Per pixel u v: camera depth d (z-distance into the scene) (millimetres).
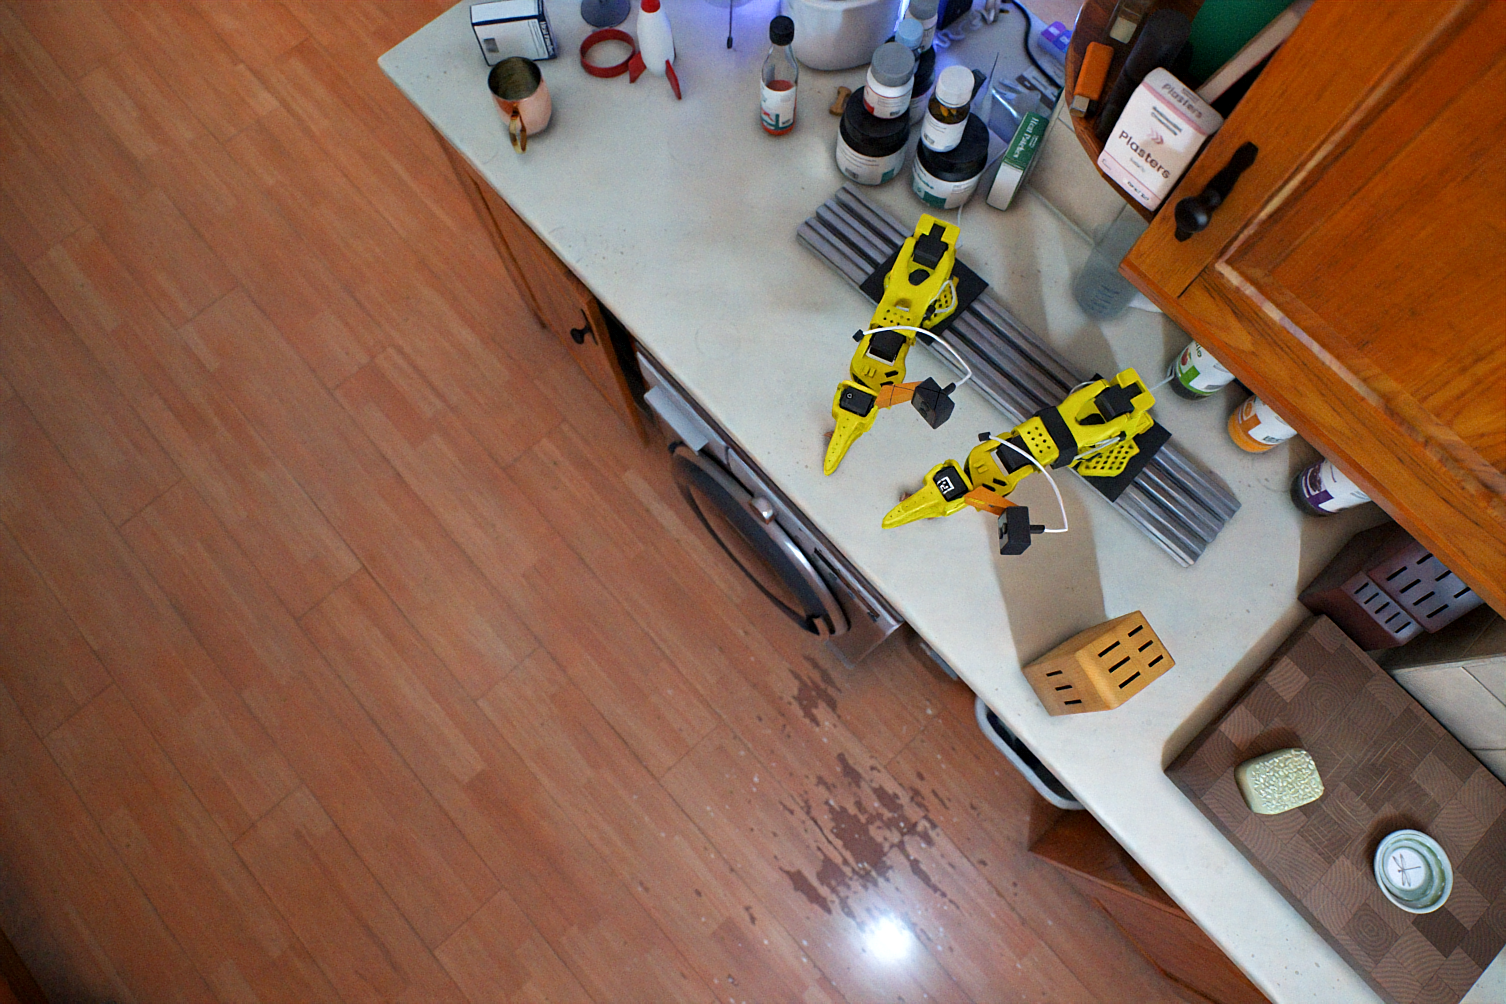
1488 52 493
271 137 2457
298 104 2487
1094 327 1329
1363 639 1165
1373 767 1125
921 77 1319
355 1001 1890
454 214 2398
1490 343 610
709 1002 1898
